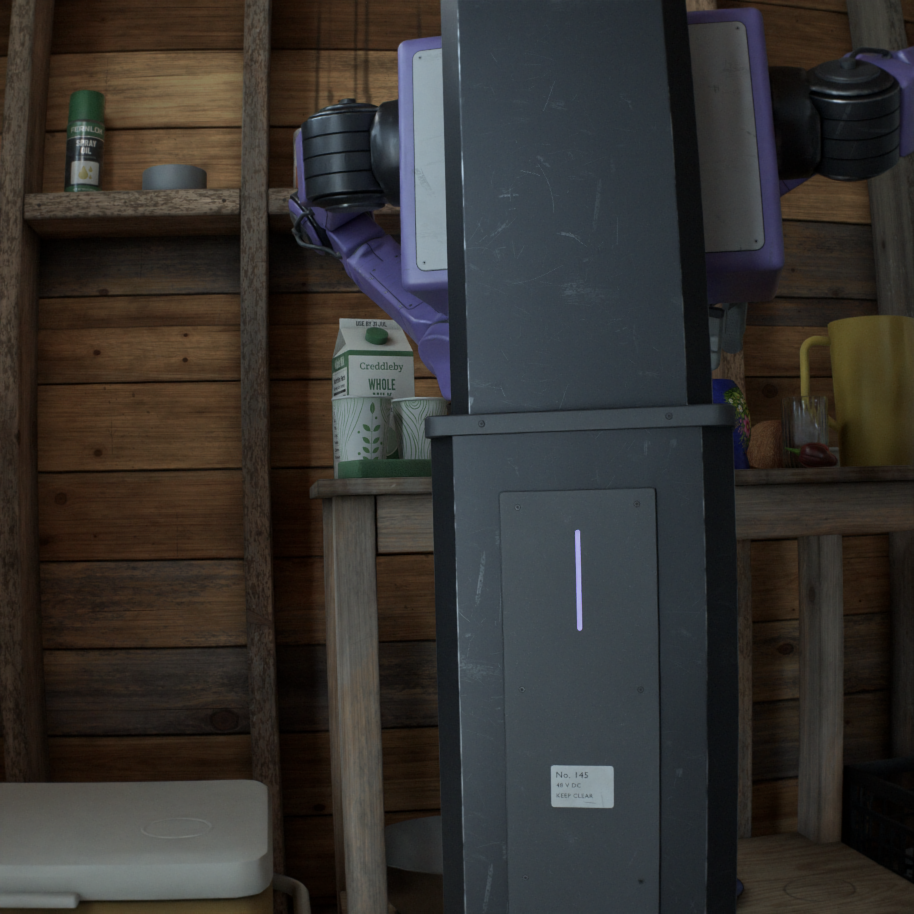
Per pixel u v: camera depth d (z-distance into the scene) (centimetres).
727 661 78.1
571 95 82.4
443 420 82.0
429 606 193.9
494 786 80.2
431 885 139.1
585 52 82.2
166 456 188.6
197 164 191.7
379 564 193.0
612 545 78.7
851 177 97.4
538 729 79.4
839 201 209.7
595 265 81.5
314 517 191.7
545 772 79.2
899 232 199.6
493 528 81.0
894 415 147.6
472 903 80.2
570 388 81.6
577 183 82.0
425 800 192.1
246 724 188.1
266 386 176.8
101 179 181.0
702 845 76.5
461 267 84.3
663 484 78.3
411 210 97.0
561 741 79.0
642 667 77.9
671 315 80.0
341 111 105.4
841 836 183.4
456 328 84.9
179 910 111.9
